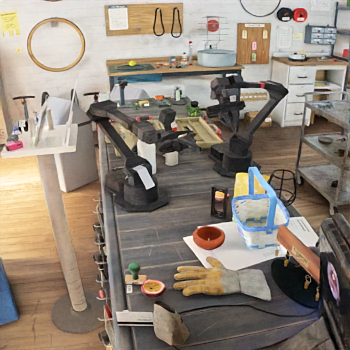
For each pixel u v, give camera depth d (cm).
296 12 434.8
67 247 172.3
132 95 325.2
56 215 162.3
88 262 238.0
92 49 422.2
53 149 136.7
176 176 160.2
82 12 399.0
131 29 417.9
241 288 95.8
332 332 64.3
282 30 453.2
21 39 399.4
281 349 72.3
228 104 138.4
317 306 89.6
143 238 120.0
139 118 227.5
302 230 121.8
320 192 288.5
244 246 114.8
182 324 80.8
